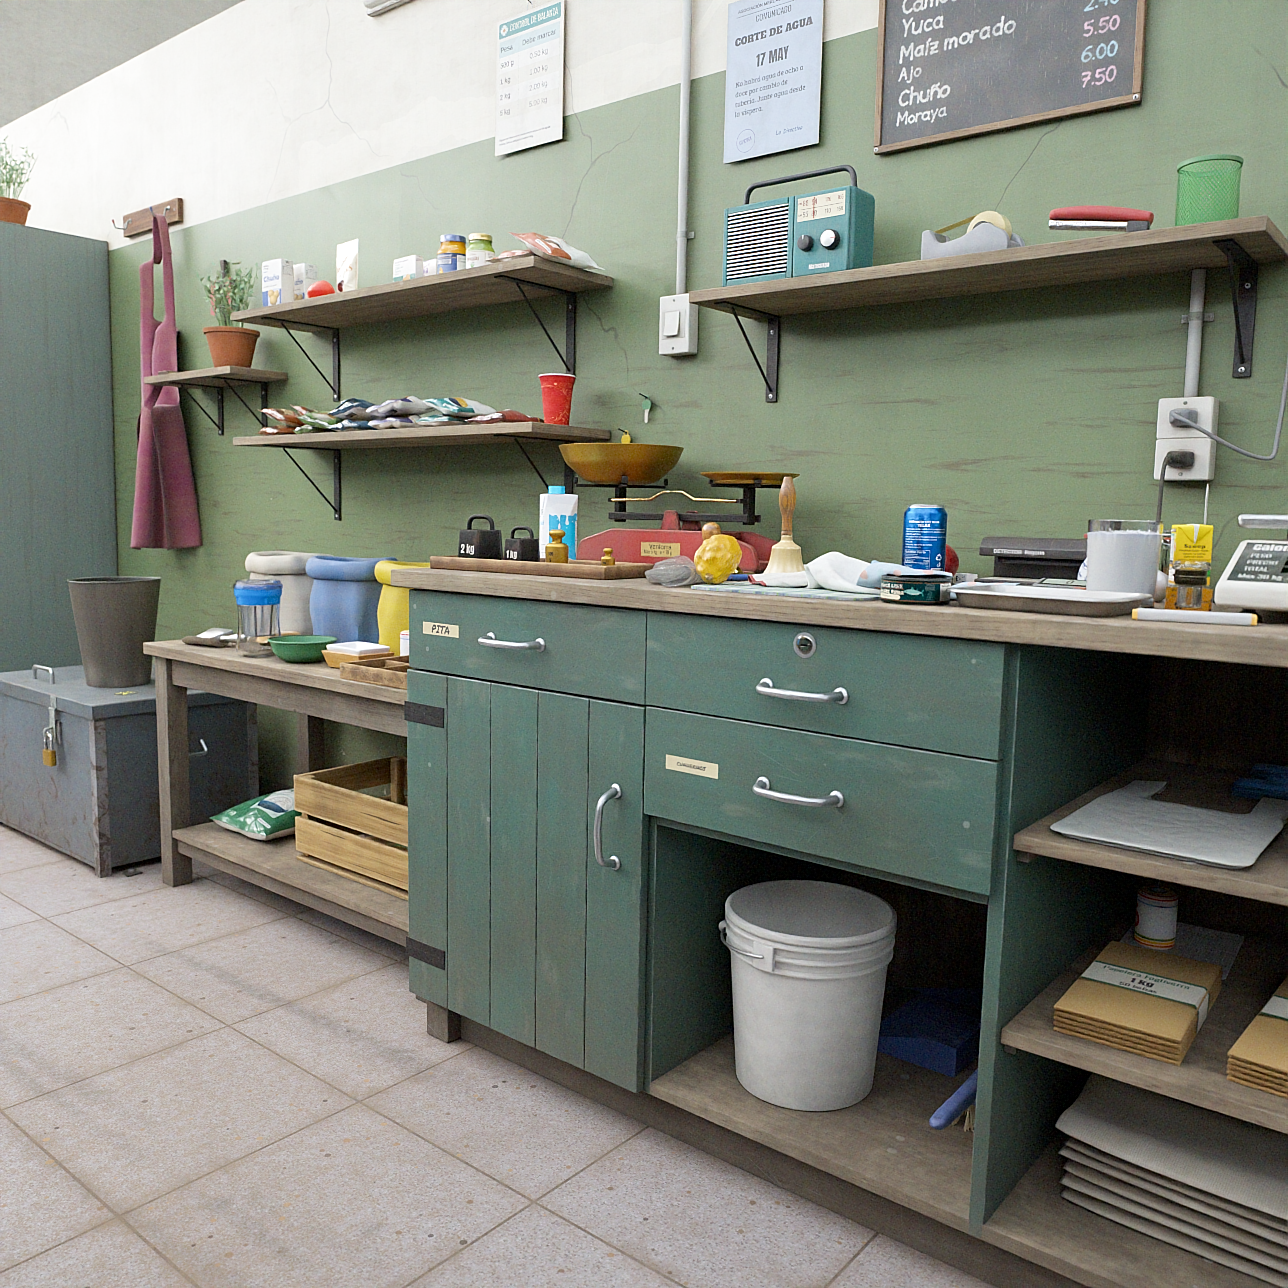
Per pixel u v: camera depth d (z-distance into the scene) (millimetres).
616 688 1615
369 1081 1855
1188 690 1667
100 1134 1677
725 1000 1800
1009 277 1702
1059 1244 1297
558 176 2407
